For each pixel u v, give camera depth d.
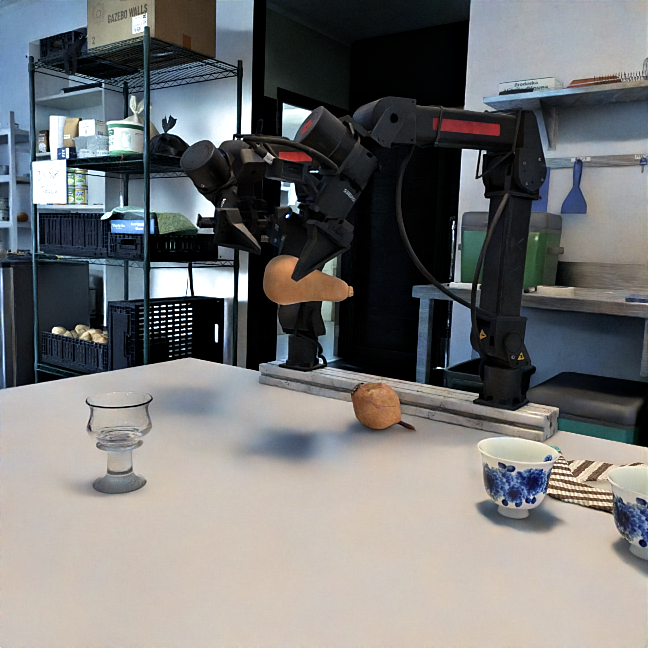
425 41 4.886
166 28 2.777
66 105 4.131
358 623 0.500
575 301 1.903
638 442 2.007
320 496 0.745
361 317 5.756
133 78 3.438
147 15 2.747
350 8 4.536
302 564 0.588
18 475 0.777
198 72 3.292
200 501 0.719
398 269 5.496
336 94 5.180
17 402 1.106
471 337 1.041
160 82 3.530
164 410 1.088
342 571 0.578
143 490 0.745
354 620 0.504
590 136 2.419
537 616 0.518
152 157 2.911
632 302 1.824
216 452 0.885
